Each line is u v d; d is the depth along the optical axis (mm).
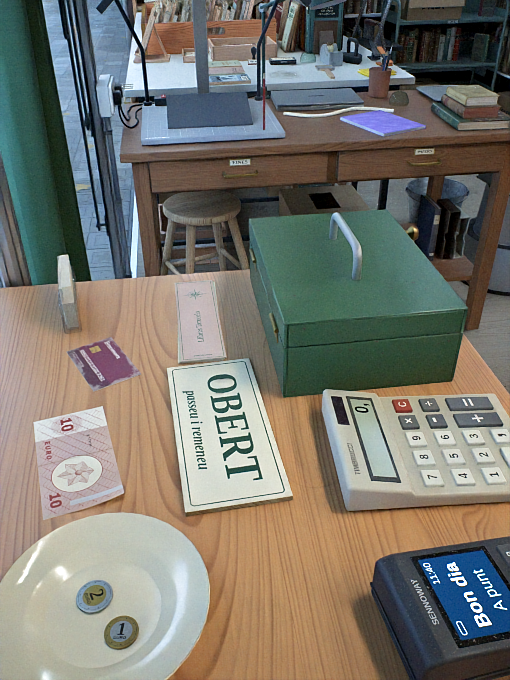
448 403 591
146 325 746
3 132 1805
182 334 722
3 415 614
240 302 788
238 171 1911
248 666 403
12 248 816
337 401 579
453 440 549
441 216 2371
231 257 2514
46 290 821
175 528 472
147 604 437
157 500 520
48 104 1813
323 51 2686
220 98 2061
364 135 1934
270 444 565
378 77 2287
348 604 439
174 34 2904
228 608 438
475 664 371
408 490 497
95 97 1983
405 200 3495
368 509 504
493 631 379
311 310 597
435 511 506
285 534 489
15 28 1585
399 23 4159
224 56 2748
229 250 3001
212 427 585
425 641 372
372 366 620
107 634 416
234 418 595
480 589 404
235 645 415
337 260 683
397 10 4338
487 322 2434
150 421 603
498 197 2090
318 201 3161
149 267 2065
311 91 2330
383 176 1982
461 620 383
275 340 644
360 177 1973
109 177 2140
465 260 2400
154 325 746
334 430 547
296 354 600
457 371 661
